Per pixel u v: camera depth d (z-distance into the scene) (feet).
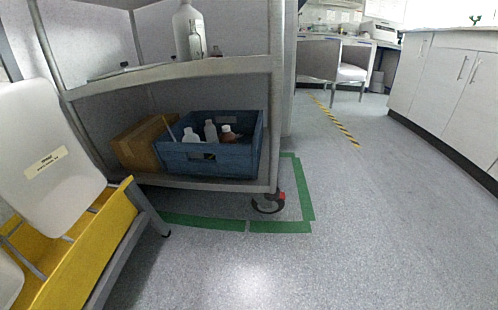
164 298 1.062
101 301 0.652
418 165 2.439
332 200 2.010
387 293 0.971
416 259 1.147
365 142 3.256
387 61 7.593
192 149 1.422
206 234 1.676
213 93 2.531
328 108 5.264
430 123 2.916
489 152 1.533
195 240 1.606
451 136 2.349
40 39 0.678
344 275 1.201
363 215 1.748
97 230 0.824
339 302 1.007
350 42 6.372
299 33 6.512
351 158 2.783
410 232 1.420
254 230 1.716
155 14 1.813
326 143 3.276
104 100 1.650
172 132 1.748
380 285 1.047
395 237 1.418
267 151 2.007
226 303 1.076
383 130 3.762
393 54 6.984
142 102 2.409
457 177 2.006
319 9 7.177
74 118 1.133
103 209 0.847
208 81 2.419
